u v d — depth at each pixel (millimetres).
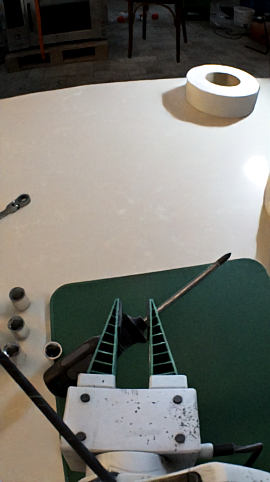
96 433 188
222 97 659
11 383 368
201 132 658
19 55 2384
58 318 419
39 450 319
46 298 441
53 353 390
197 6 3140
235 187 561
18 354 367
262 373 366
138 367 379
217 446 196
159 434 187
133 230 508
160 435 187
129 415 199
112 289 444
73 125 683
